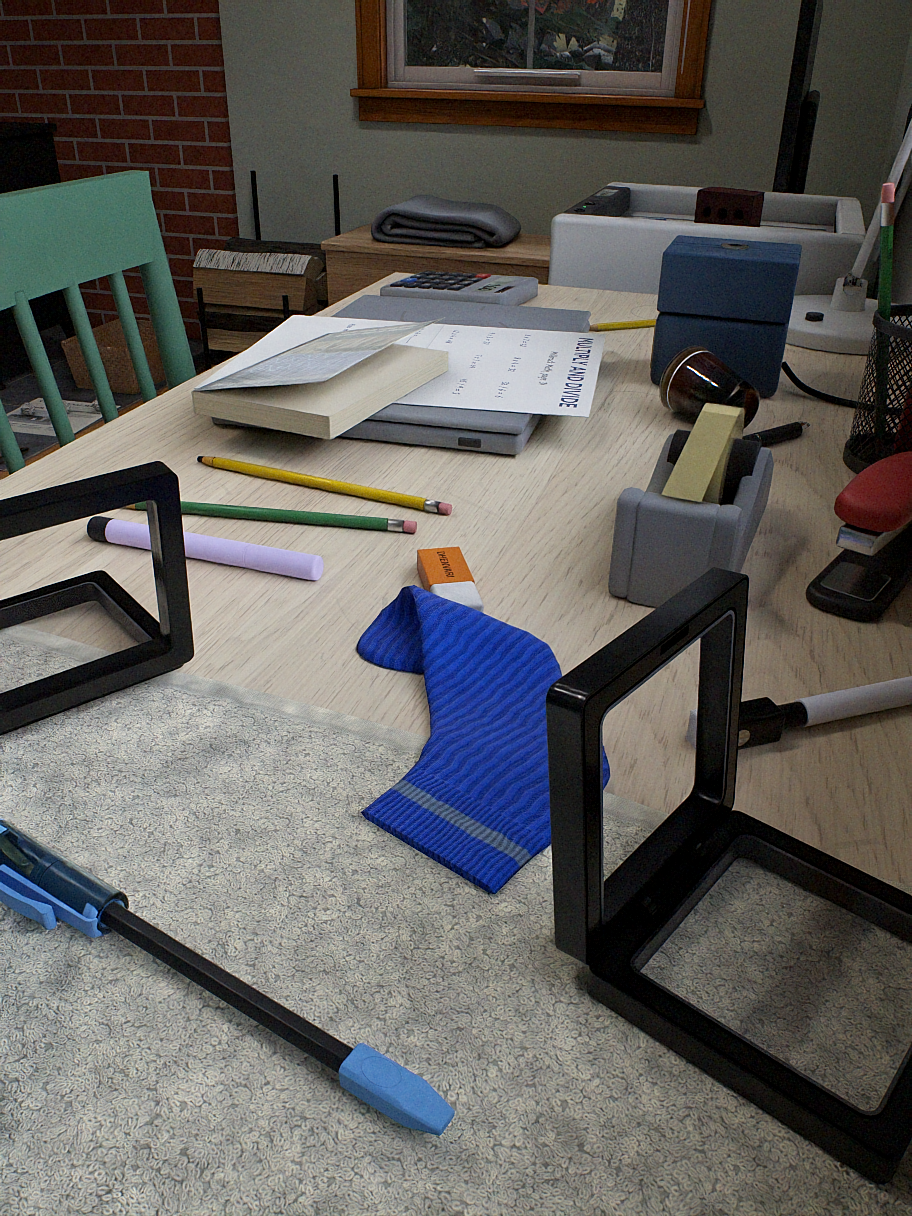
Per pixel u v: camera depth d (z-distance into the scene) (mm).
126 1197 228
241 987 268
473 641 426
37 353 761
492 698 405
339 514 550
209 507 558
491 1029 270
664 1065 260
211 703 400
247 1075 256
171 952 278
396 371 678
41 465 626
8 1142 239
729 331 740
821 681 425
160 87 3169
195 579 498
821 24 2543
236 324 3091
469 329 835
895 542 527
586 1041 267
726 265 717
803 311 926
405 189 3112
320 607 475
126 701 400
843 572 494
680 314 749
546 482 611
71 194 777
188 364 941
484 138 2959
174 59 3109
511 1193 231
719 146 2765
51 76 3269
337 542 536
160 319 913
